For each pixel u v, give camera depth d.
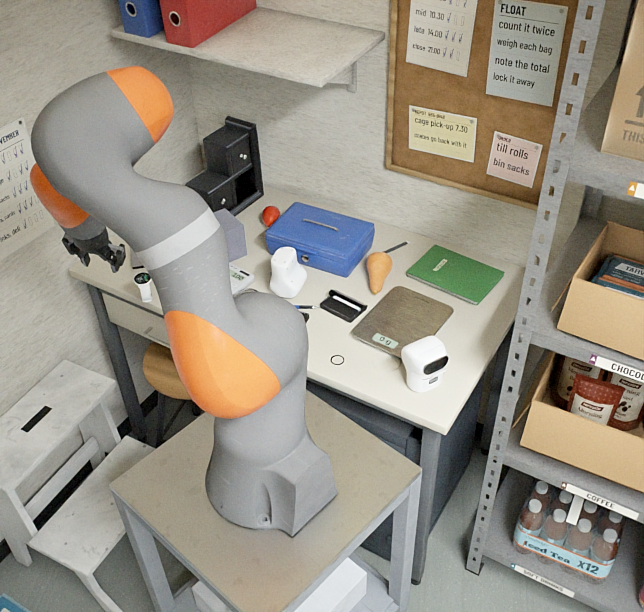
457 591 2.076
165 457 1.532
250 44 1.738
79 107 1.037
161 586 1.738
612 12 1.493
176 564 2.156
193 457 1.531
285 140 2.149
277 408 1.308
